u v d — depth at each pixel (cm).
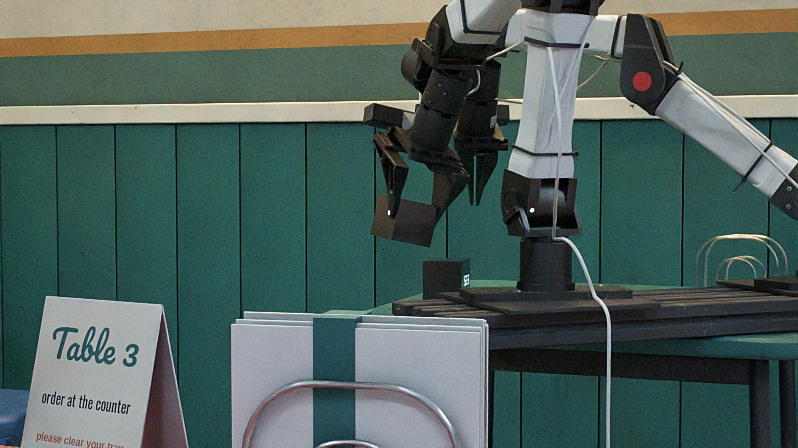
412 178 260.0
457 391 74.4
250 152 273.0
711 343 160.7
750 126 176.6
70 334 87.1
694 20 239.4
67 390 86.2
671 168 241.1
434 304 159.9
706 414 241.0
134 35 283.1
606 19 184.9
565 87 155.0
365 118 189.2
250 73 273.3
